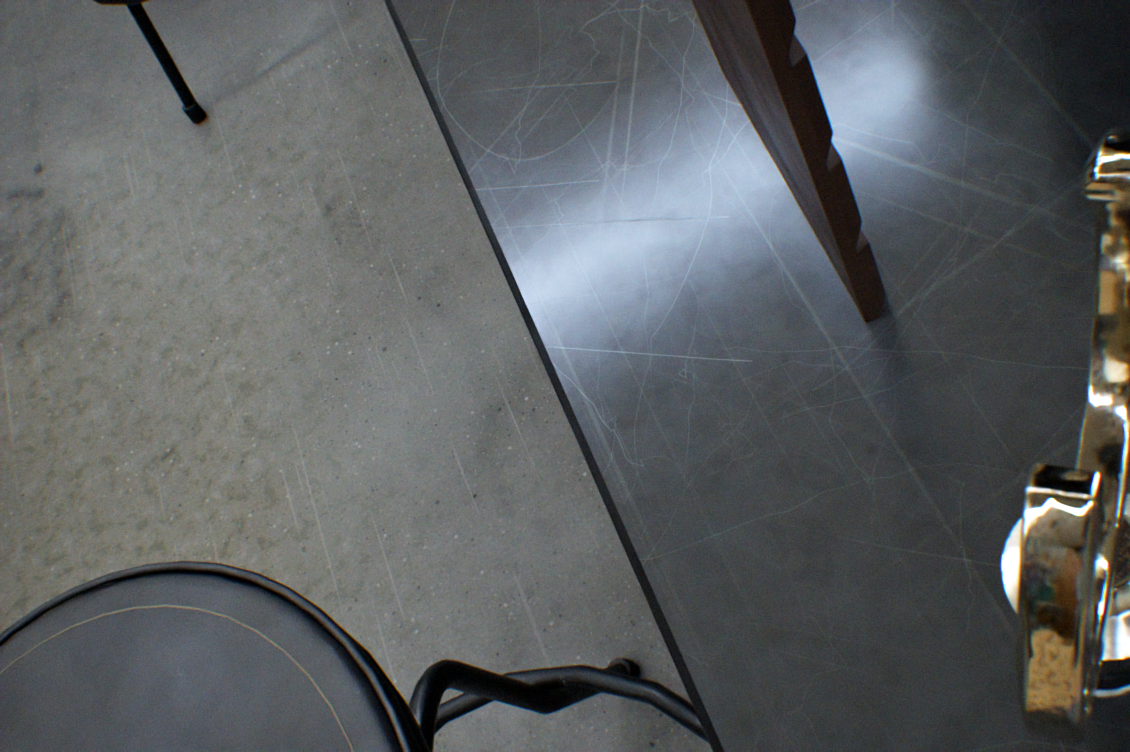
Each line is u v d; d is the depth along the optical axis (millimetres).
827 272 221
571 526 1355
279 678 538
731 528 207
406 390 1531
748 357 220
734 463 212
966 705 181
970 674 182
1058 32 223
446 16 292
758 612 199
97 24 2165
